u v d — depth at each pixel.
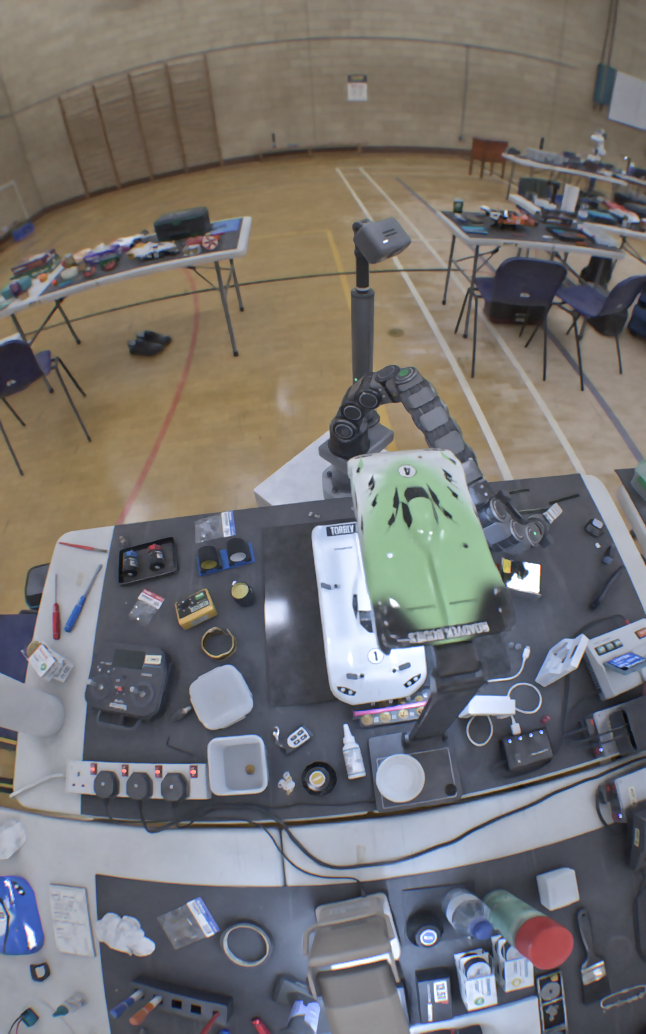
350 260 3.547
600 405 2.304
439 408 0.735
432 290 3.143
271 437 2.209
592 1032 0.342
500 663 0.779
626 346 2.714
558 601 0.850
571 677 0.755
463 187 5.484
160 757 0.703
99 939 0.465
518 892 0.541
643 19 3.864
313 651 0.814
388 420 2.246
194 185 6.435
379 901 0.521
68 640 0.842
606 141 6.977
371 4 4.655
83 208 6.777
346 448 1.027
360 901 0.535
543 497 1.007
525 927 0.379
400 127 7.167
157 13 4.239
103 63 4.891
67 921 0.501
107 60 4.860
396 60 5.798
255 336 2.806
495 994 0.399
